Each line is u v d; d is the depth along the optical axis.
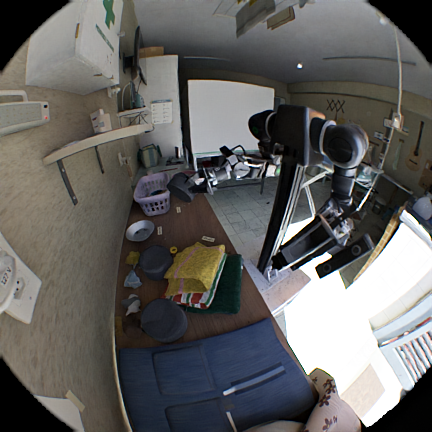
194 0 0.397
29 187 0.126
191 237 0.594
